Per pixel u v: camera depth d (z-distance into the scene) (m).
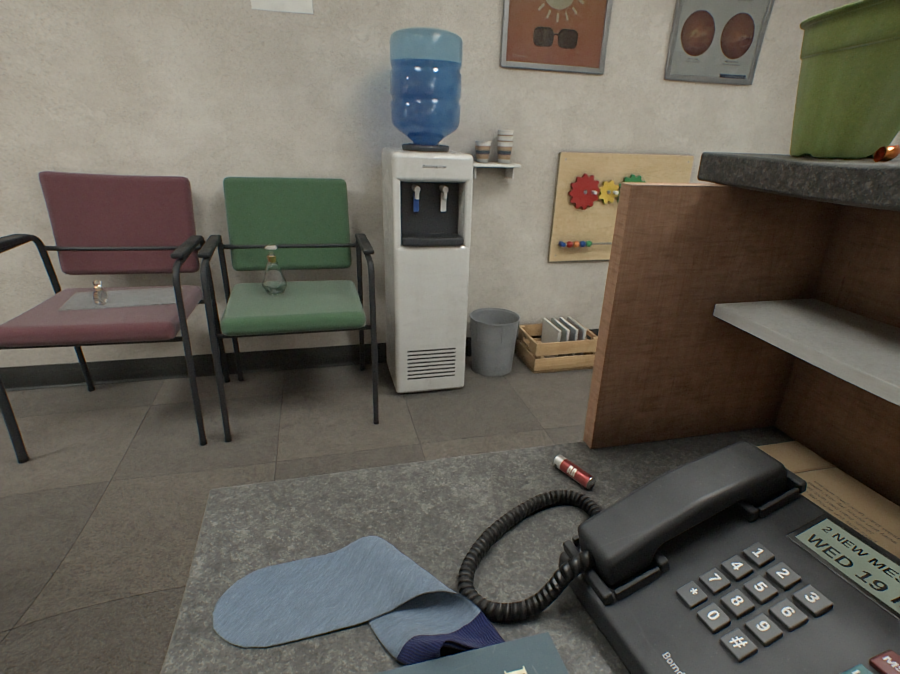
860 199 0.415
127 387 2.267
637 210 0.529
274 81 2.047
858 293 0.584
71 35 1.862
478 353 2.481
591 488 0.565
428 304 2.154
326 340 2.492
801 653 0.344
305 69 2.060
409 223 2.117
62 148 1.958
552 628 0.406
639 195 0.524
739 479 0.424
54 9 1.838
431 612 0.412
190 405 2.152
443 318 2.195
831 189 0.436
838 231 0.601
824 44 0.478
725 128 2.632
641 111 2.484
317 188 2.141
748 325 0.555
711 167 0.564
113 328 1.680
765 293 0.614
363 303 2.472
